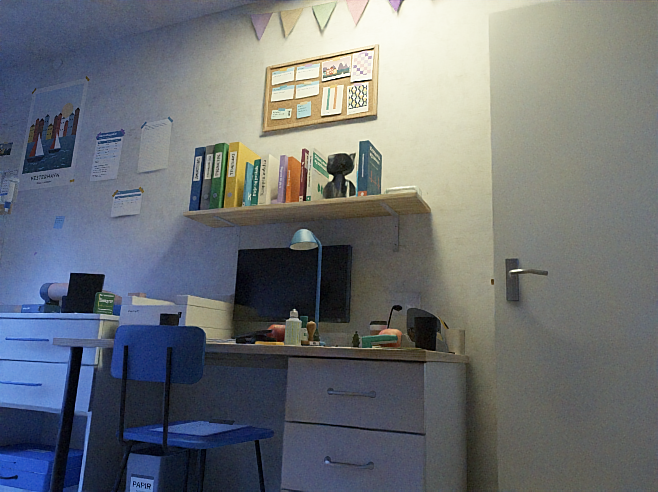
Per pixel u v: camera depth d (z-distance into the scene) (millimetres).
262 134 2645
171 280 2676
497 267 1874
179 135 2868
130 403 2353
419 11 2437
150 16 3019
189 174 2780
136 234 2838
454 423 1751
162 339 1615
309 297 2186
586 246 1783
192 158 2795
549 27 1994
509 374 1785
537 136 1922
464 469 1877
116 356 1712
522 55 2009
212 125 2789
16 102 3517
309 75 2593
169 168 2845
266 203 2314
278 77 2668
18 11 3026
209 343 1673
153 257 2756
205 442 1568
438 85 2318
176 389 2523
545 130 1917
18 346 2386
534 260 1834
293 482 1497
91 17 3052
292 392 1557
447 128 2258
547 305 1788
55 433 2747
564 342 1744
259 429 1872
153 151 2915
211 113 2810
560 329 1757
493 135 1983
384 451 1415
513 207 1899
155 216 2812
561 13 1989
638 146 1791
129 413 2345
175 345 1596
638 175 1772
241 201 2396
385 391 1448
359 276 2274
